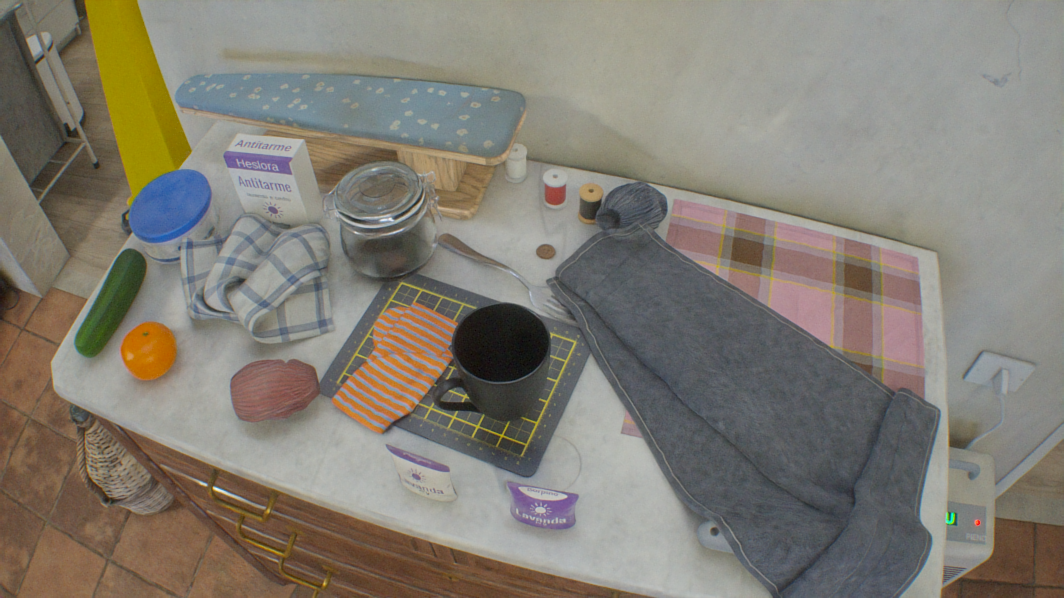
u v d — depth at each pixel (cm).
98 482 137.9
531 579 77.3
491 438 70.1
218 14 88.5
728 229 86.2
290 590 145.6
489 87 88.7
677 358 73.6
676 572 62.0
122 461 138.5
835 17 67.1
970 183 77.0
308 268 77.4
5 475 157.3
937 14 62.0
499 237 85.8
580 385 73.9
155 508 152.3
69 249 207.2
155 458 91.1
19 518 150.0
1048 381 98.9
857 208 86.6
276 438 70.2
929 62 66.9
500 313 67.1
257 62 94.5
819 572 56.4
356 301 80.4
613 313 76.4
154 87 166.4
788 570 58.6
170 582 144.4
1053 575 137.7
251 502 89.6
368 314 78.9
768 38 72.1
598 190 84.2
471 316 65.8
